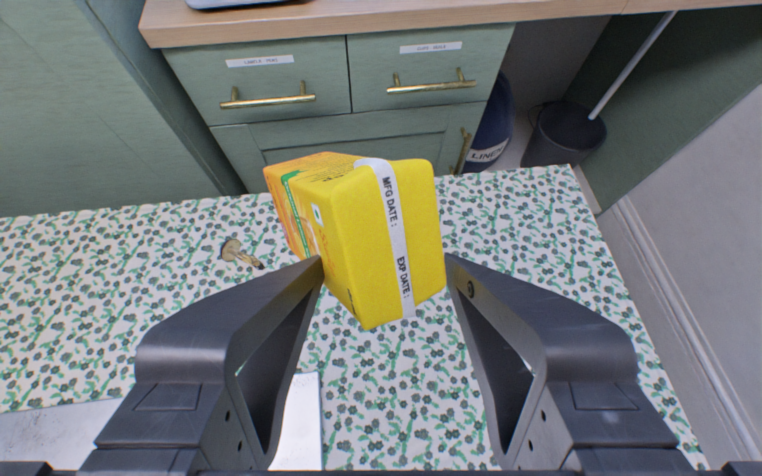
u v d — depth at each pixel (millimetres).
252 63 510
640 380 429
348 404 412
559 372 69
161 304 463
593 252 508
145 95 469
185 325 75
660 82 960
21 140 514
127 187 646
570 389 69
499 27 516
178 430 62
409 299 127
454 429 402
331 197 102
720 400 930
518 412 97
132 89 458
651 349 446
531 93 1351
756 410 861
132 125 511
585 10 502
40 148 533
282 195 163
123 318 454
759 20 721
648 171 1033
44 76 432
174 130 536
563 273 492
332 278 135
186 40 458
